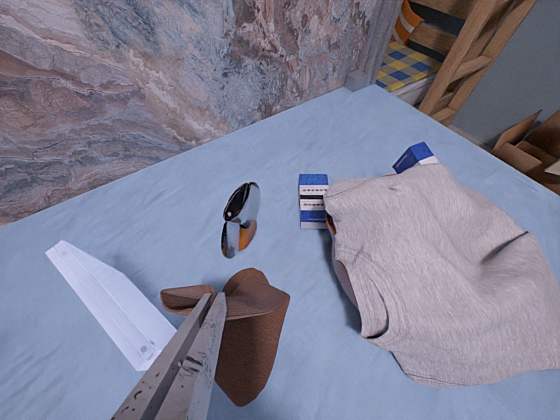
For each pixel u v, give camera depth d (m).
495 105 1.269
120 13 0.316
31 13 0.277
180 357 0.127
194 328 0.150
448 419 0.270
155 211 0.441
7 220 0.430
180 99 0.439
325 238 0.399
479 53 1.142
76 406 0.287
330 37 0.515
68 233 0.421
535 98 1.128
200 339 0.133
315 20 0.468
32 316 0.346
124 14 0.319
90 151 0.421
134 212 0.441
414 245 0.244
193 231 0.415
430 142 0.518
